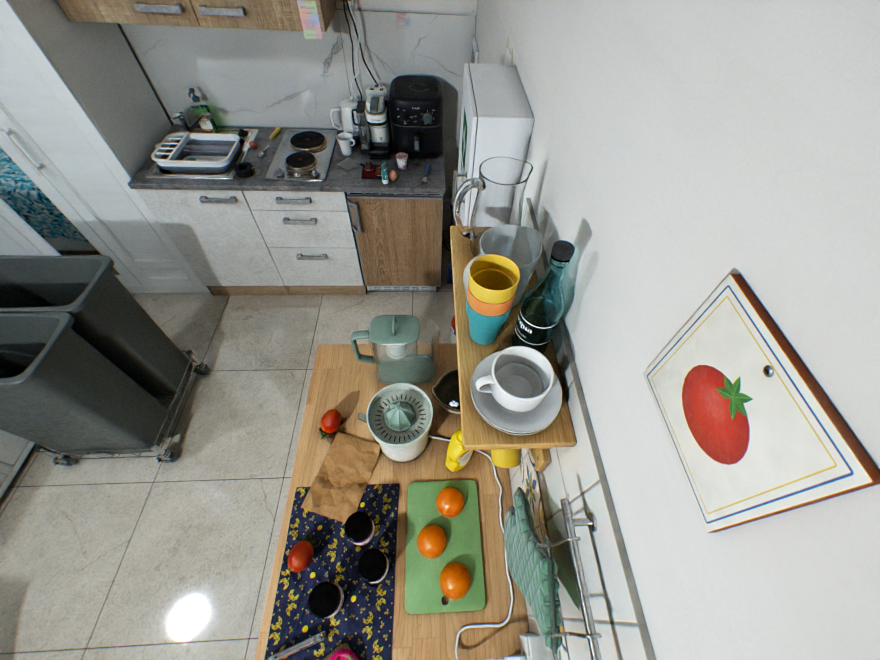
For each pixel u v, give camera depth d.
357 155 2.041
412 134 1.931
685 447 0.336
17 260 1.462
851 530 0.212
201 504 1.759
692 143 0.338
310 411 1.167
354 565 0.935
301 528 0.977
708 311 0.307
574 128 0.609
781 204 0.253
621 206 0.463
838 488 0.210
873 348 0.201
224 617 1.520
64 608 1.513
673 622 0.369
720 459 0.295
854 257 0.210
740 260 0.287
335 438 1.116
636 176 0.429
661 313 0.385
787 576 0.251
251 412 2.034
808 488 0.227
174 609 1.528
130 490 1.780
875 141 0.200
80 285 1.583
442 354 1.314
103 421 1.477
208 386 2.112
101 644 1.455
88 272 1.526
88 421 1.444
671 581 0.372
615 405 0.481
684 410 0.337
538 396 0.536
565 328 0.653
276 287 2.467
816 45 0.229
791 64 0.245
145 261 2.261
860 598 0.208
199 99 1.963
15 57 1.433
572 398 0.600
